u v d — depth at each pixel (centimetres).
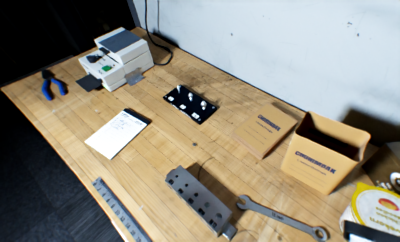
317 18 50.2
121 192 53.6
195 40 83.5
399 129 53.5
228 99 71.3
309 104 65.1
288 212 48.6
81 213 141.3
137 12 100.7
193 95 71.8
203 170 55.7
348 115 59.2
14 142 179.6
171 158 58.5
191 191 49.0
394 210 38.6
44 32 211.8
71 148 62.6
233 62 76.2
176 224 48.3
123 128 65.1
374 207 38.9
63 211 143.1
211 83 76.8
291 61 60.6
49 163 165.5
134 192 53.3
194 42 84.7
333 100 59.3
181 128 64.8
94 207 142.9
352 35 47.9
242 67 74.6
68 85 79.9
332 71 54.9
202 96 72.9
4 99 187.3
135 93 75.6
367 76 50.7
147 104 72.0
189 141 61.6
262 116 62.8
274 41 60.5
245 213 48.8
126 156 59.8
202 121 65.1
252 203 49.6
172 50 91.2
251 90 73.4
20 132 185.6
